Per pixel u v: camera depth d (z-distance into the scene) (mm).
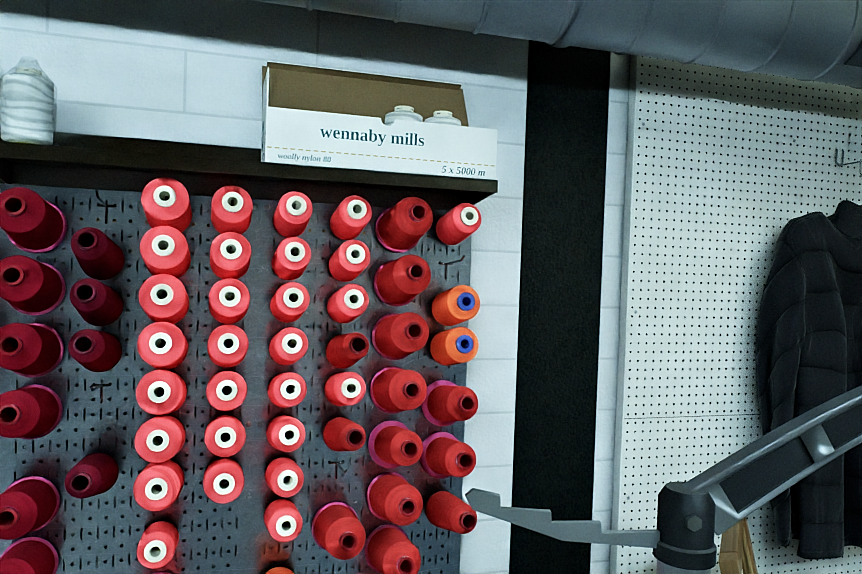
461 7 1040
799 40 1188
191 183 1214
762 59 1219
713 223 1506
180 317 1142
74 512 1155
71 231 1142
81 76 1159
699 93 1487
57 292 1105
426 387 1206
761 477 601
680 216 1481
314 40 1270
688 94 1479
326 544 1160
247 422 1232
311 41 1268
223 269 1109
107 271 1090
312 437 1268
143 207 1062
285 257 1131
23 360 1011
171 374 1085
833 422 603
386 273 1220
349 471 1290
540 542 1433
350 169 1093
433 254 1326
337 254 1166
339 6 1027
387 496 1193
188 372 1201
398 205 1183
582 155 1436
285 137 1066
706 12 1115
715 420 1522
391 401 1188
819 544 1457
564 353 1437
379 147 1109
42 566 1072
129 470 1178
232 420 1124
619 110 1459
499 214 1386
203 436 1212
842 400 606
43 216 1022
